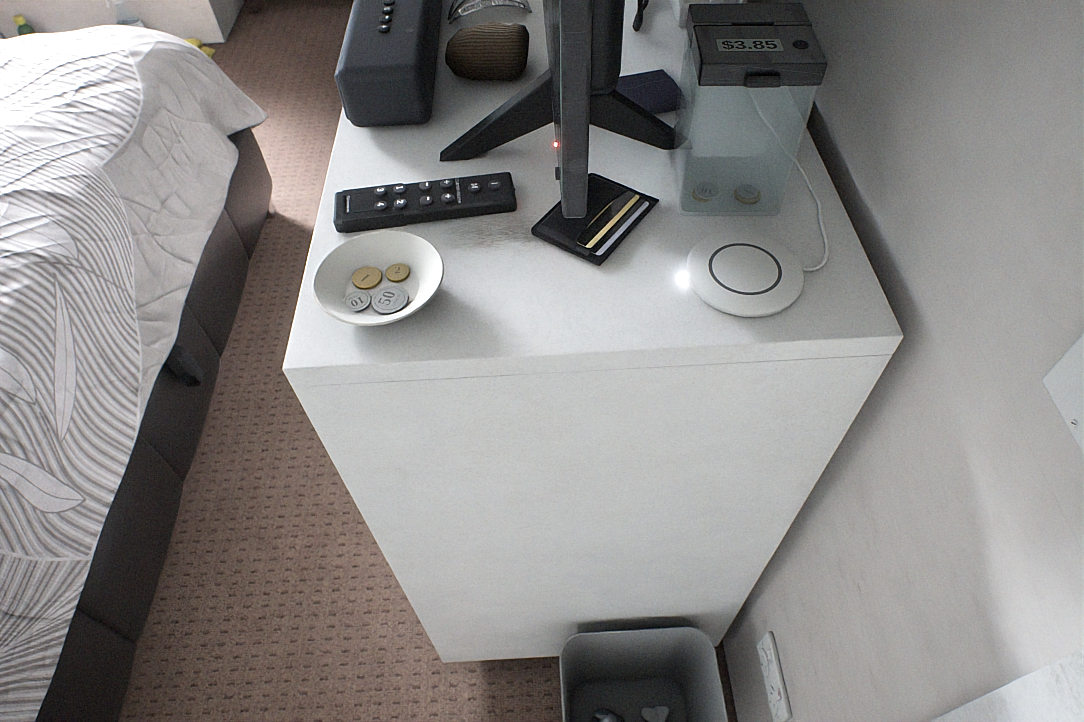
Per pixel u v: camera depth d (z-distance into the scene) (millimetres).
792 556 924
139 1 2627
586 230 635
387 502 749
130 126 1452
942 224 544
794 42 545
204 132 1681
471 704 1277
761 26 564
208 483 1568
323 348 568
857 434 713
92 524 1149
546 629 1135
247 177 1880
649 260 621
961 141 513
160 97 1552
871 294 590
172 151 1578
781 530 862
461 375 574
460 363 562
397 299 585
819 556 831
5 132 1356
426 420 625
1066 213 415
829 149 743
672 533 852
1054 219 425
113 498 1188
